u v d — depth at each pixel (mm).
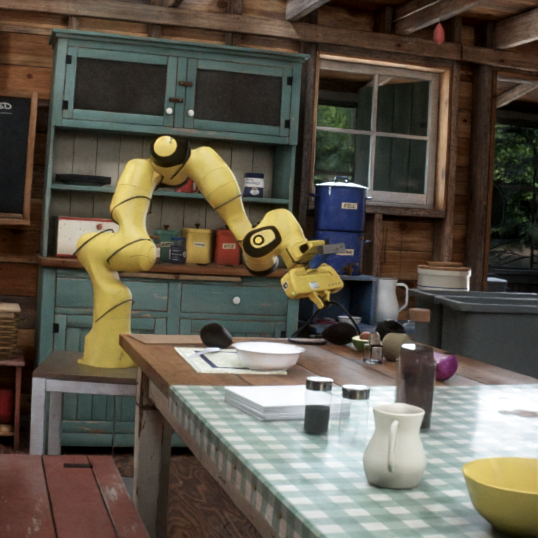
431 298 2811
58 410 2775
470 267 4940
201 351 2103
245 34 4543
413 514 983
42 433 2405
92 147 4336
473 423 1489
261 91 4254
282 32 4556
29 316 4408
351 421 1471
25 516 1741
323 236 4396
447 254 4829
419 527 938
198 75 4177
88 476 2061
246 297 4048
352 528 928
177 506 3251
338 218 4369
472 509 1006
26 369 4399
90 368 2530
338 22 4845
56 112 4001
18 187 4247
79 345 3863
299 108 4715
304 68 4677
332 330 2448
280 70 4271
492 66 4922
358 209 4396
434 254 4940
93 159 4336
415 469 1079
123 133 4320
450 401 1683
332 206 4379
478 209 4899
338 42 4633
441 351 2413
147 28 4576
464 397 1730
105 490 1963
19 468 2077
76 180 4075
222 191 2641
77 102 4032
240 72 4221
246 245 2558
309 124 4634
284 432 1368
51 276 3829
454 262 5006
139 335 2375
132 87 4097
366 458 1102
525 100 7818
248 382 1799
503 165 17415
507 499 882
